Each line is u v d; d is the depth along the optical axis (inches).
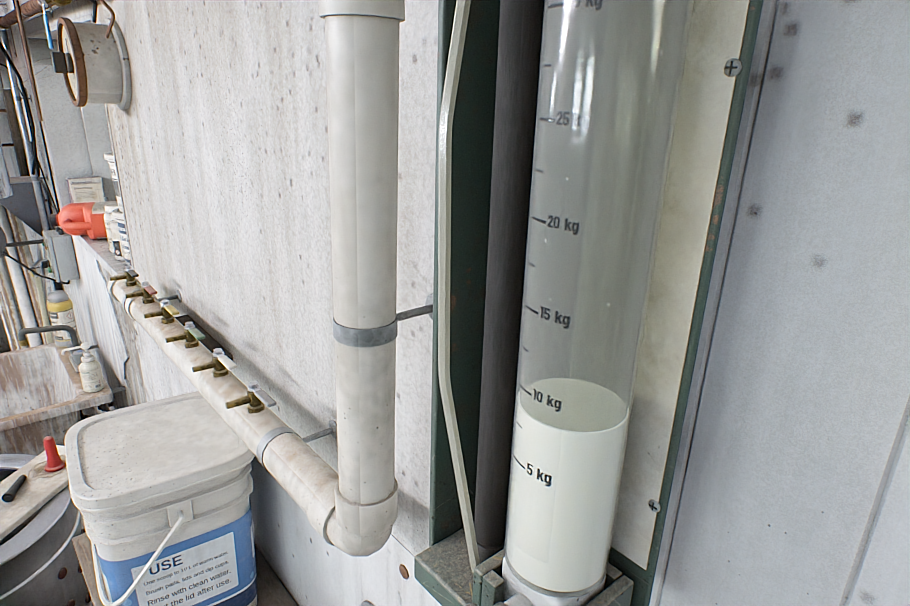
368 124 16.95
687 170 10.95
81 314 101.86
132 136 51.14
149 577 35.56
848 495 12.38
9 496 54.03
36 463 59.77
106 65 46.56
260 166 31.83
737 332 13.48
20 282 109.80
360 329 19.20
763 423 13.46
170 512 34.69
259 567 45.39
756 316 13.08
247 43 29.96
